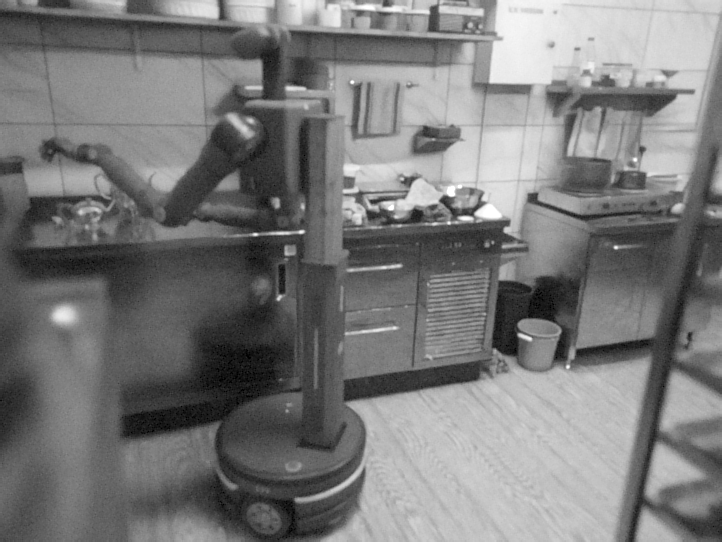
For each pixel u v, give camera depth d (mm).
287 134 1649
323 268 1811
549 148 3345
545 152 3344
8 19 2321
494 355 3131
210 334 2417
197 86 2618
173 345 2378
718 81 795
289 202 2069
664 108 3531
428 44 2917
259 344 2506
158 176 2679
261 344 2509
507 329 3288
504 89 3134
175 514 2079
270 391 2590
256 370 2539
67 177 2557
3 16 2313
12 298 444
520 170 3318
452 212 2778
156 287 2282
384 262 2586
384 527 2049
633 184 3205
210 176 1625
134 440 2471
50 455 382
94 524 403
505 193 3339
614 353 3391
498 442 2538
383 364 2752
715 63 797
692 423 992
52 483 358
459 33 2682
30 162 2494
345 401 2804
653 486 2310
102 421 512
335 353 1927
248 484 1925
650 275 3112
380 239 2545
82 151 1826
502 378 3067
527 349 3125
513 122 3215
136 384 2377
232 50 2622
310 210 1779
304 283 1858
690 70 3510
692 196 844
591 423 2704
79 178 2574
